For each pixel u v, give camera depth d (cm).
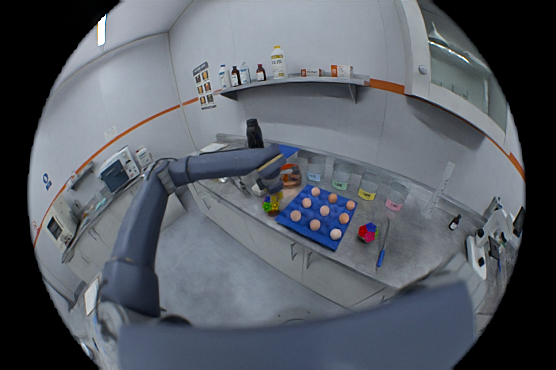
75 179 73.9
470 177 37.3
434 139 49.2
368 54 46.7
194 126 207.2
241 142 148.2
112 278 10.4
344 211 67.9
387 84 51.8
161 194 31.0
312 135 103.5
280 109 105.6
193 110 182.2
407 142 62.8
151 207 26.0
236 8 54.2
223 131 167.3
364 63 51.9
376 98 61.1
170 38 106.6
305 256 75.5
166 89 160.3
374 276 44.1
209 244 168.1
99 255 95.6
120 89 98.0
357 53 50.0
